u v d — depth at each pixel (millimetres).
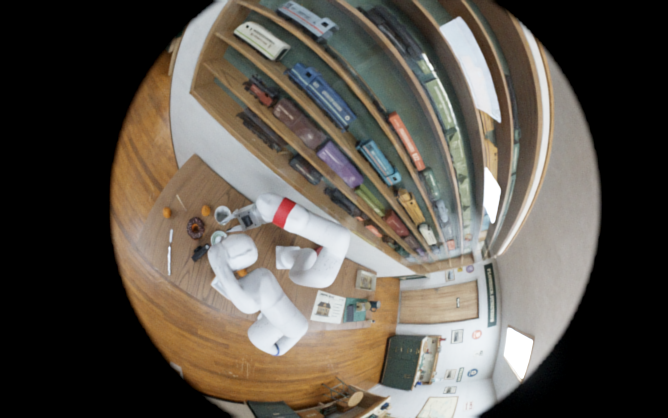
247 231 589
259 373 443
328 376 929
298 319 238
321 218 398
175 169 552
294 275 436
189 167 360
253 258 244
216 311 569
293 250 645
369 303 1058
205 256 365
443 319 2126
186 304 345
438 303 2474
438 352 1485
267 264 618
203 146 376
